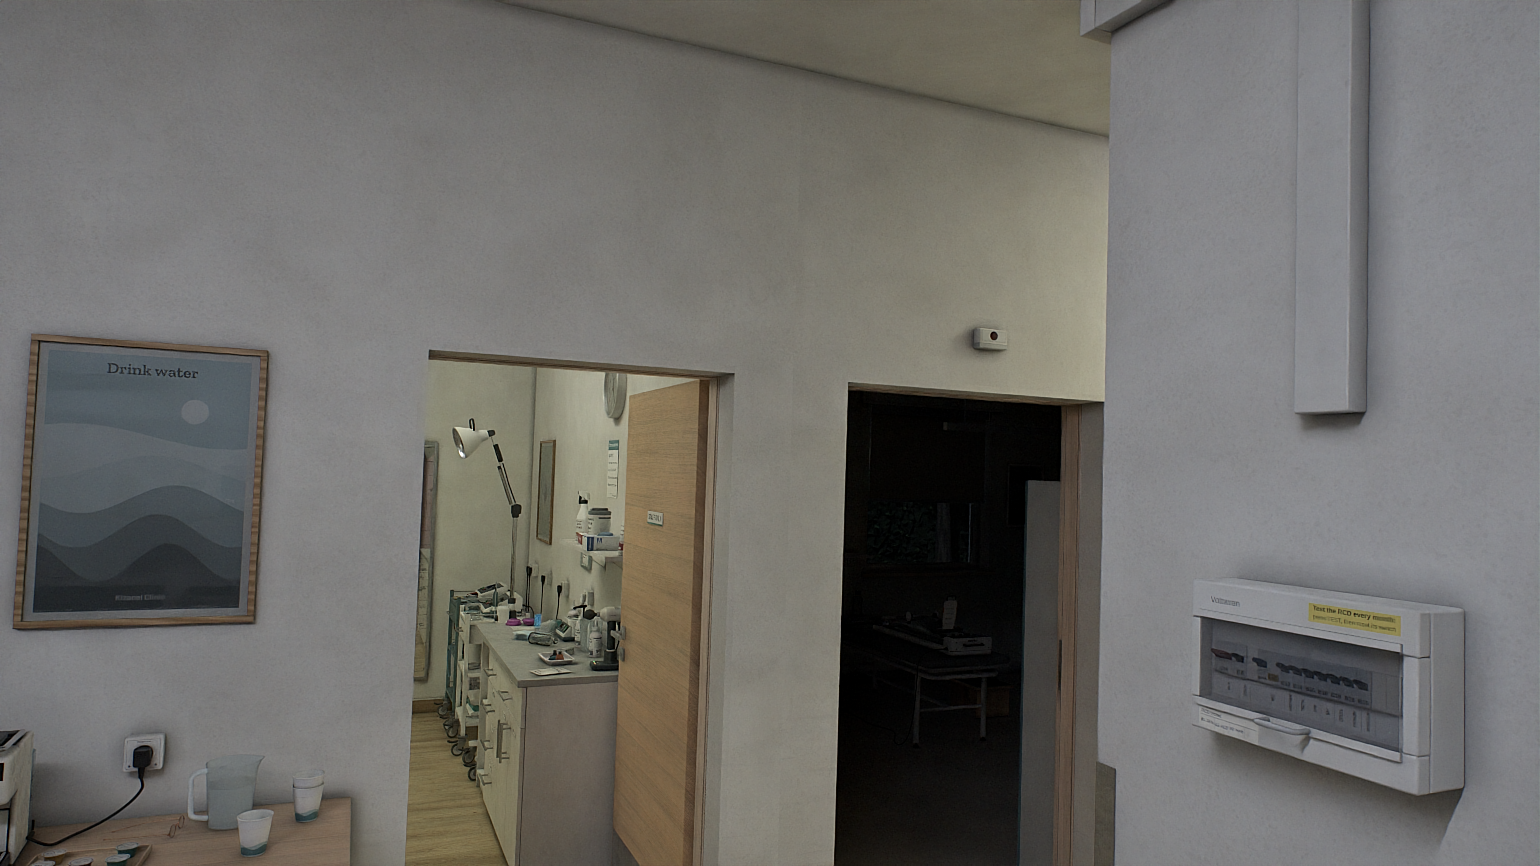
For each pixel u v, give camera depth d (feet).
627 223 9.497
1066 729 12.298
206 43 8.051
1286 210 4.598
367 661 8.447
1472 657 3.750
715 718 9.985
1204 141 5.068
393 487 8.566
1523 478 3.615
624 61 9.522
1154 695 5.209
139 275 7.820
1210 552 4.913
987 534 29.234
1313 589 4.321
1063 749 12.332
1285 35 4.647
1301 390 4.336
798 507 10.187
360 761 8.406
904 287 10.785
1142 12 5.485
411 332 8.657
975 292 11.178
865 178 10.612
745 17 9.182
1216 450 4.908
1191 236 5.119
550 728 13.176
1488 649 3.699
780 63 10.186
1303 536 4.438
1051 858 13.402
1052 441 30.192
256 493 8.074
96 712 7.634
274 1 8.267
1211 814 4.834
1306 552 4.420
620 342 9.441
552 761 13.177
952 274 11.053
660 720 11.560
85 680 7.610
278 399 8.210
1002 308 11.330
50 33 7.613
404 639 8.574
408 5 8.710
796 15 9.109
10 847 6.617
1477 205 3.809
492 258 8.961
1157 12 5.415
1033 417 29.910
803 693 10.162
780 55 9.991
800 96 10.308
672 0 8.895
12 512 7.444
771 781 9.989
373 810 8.439
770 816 9.976
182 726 7.870
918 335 10.846
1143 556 5.326
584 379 18.652
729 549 9.858
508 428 23.411
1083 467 12.264
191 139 7.991
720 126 9.924
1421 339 3.986
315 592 8.292
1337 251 4.207
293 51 8.318
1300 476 4.466
